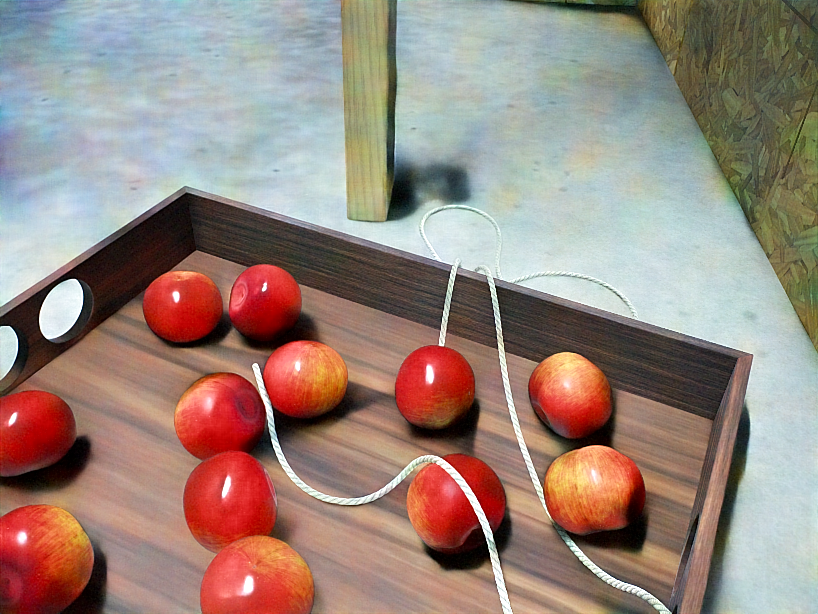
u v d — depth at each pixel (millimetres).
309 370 486
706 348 502
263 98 949
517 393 545
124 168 799
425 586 424
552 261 689
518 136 887
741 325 625
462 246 703
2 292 629
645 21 1208
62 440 459
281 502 465
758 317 634
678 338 508
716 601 430
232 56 1056
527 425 521
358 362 565
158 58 1041
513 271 675
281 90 970
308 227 602
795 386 570
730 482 497
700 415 532
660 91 1004
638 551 446
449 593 421
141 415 518
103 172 791
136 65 1019
